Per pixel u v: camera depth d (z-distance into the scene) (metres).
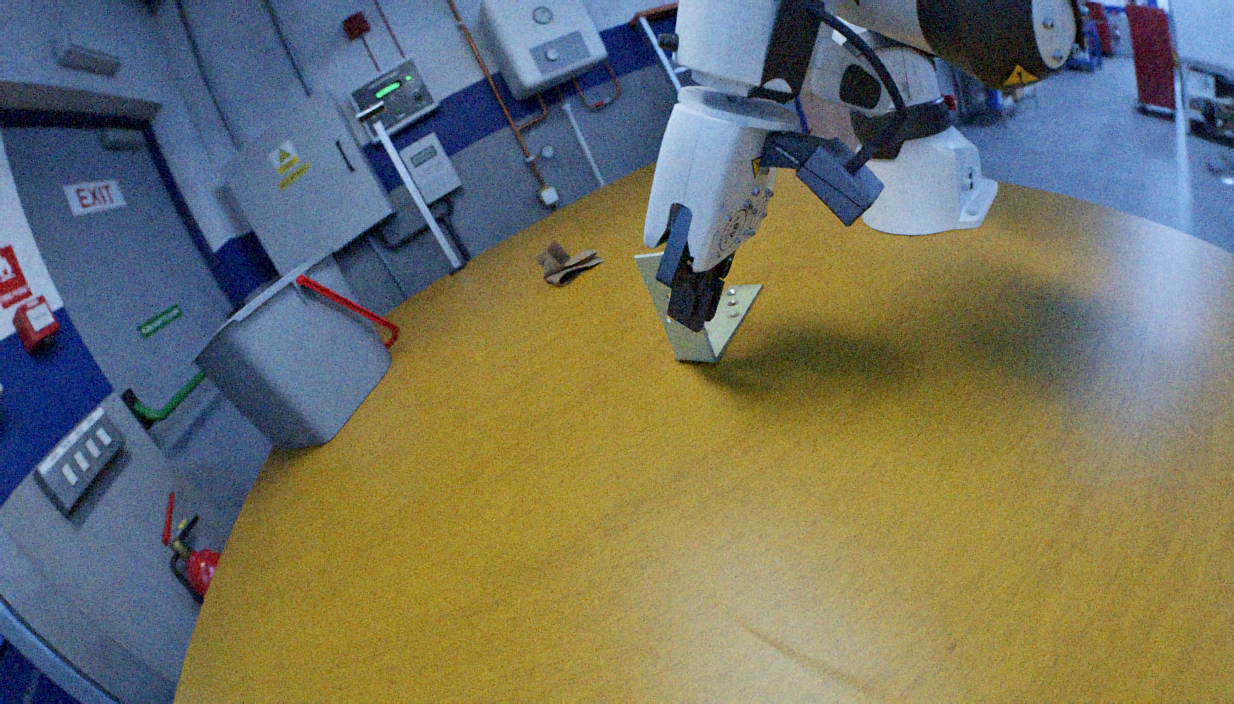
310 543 0.404
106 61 0.493
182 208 1.103
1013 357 0.216
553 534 0.291
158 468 0.597
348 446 0.573
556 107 1.721
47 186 0.409
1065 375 0.179
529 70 1.370
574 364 0.475
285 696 0.228
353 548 0.366
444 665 0.226
